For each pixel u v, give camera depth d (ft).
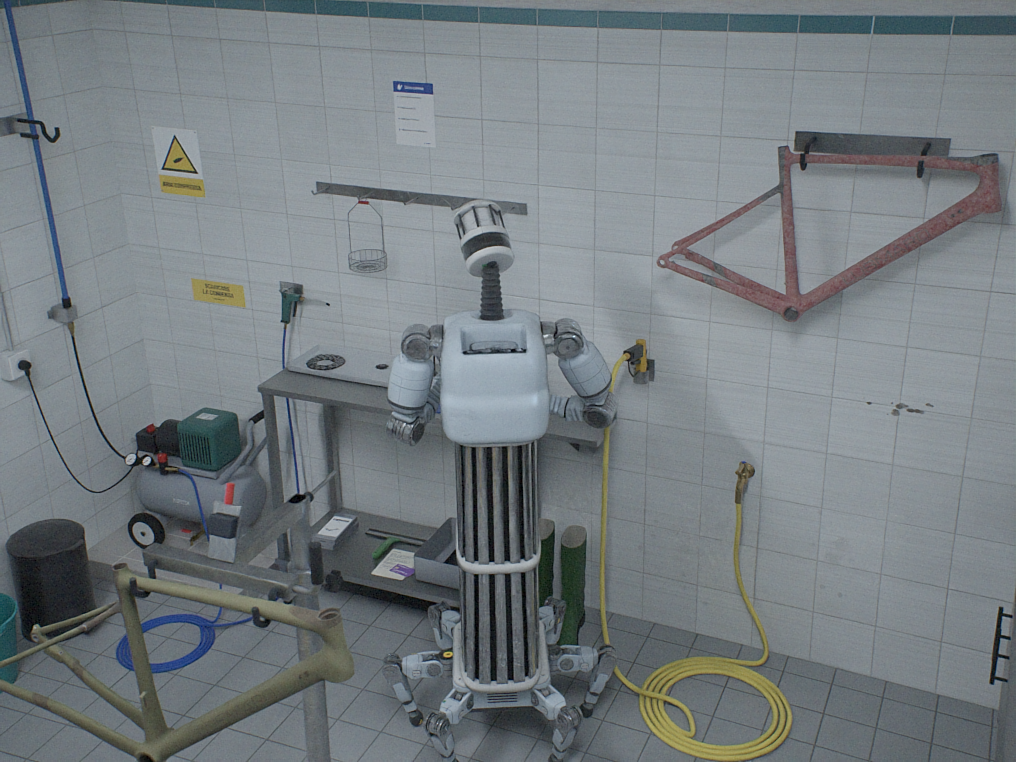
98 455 15.545
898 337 11.902
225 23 13.702
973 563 12.465
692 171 12.115
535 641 11.736
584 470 13.958
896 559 12.787
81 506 15.411
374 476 15.282
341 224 14.069
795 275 11.590
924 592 12.800
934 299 11.632
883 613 13.081
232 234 14.769
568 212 12.830
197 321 15.514
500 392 10.538
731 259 12.288
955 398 11.905
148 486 15.364
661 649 13.872
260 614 8.220
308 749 10.271
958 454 12.101
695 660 13.625
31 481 14.578
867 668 13.409
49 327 14.464
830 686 13.275
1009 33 10.579
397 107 13.202
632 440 13.547
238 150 14.271
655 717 12.802
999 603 12.516
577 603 14.064
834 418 12.477
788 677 13.410
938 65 10.881
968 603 12.650
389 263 13.998
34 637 9.753
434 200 13.421
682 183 12.203
